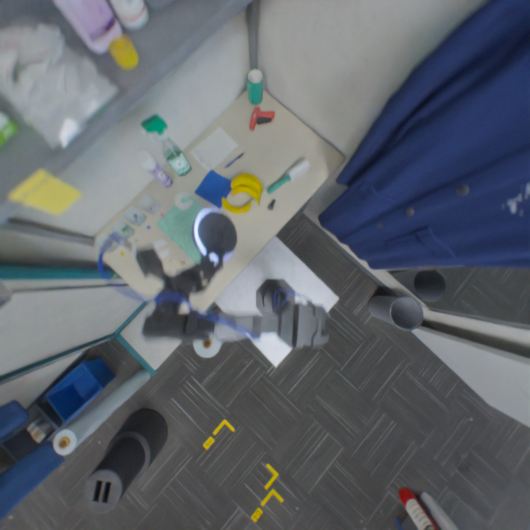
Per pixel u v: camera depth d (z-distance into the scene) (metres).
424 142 0.407
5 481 0.777
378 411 1.470
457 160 0.411
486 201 0.427
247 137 0.813
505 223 0.430
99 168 0.607
